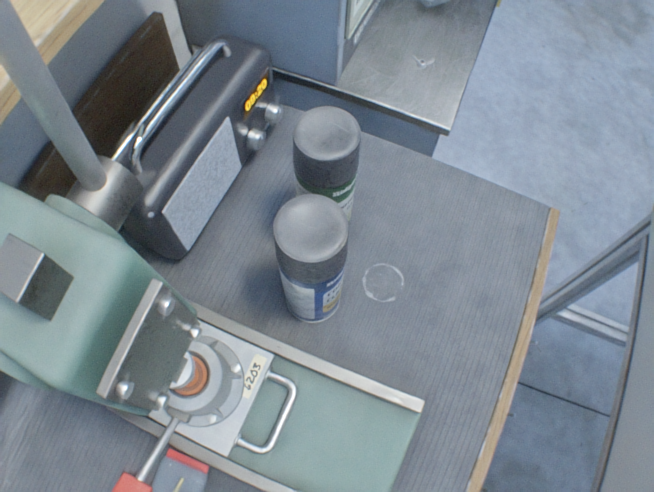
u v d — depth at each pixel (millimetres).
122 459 512
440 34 769
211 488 504
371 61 739
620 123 1834
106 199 266
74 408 531
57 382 190
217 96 517
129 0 569
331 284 465
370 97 710
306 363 517
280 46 681
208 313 535
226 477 511
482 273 610
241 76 531
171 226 513
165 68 679
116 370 200
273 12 621
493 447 527
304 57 683
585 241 1618
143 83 642
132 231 545
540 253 622
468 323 584
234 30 683
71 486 494
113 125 616
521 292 601
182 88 480
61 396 536
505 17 2048
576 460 1333
